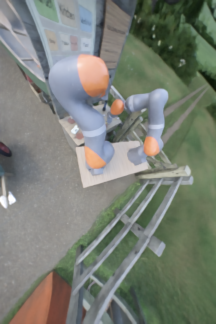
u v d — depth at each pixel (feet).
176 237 6.166
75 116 1.050
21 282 3.148
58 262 3.806
